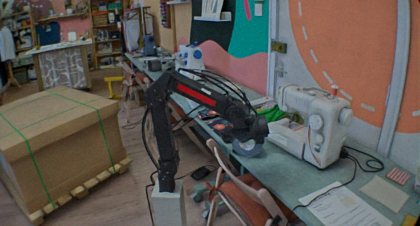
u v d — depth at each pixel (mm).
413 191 799
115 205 1893
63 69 4330
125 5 6362
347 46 1204
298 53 1547
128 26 4075
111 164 2132
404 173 911
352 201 824
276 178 994
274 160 1113
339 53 1262
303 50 1503
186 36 3219
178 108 2213
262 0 1708
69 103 2077
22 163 1478
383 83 1051
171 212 919
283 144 1167
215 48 2559
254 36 1928
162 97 762
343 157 1028
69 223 1684
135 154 2594
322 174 993
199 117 1556
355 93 1216
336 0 1194
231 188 1256
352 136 1277
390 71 1003
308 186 932
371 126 1154
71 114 1856
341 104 933
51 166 1679
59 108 1982
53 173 1697
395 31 931
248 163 1103
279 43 1654
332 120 921
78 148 1856
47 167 1651
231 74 2367
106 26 6337
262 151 1187
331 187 910
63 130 1703
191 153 2587
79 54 4363
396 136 1018
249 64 2067
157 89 754
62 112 1884
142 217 1780
